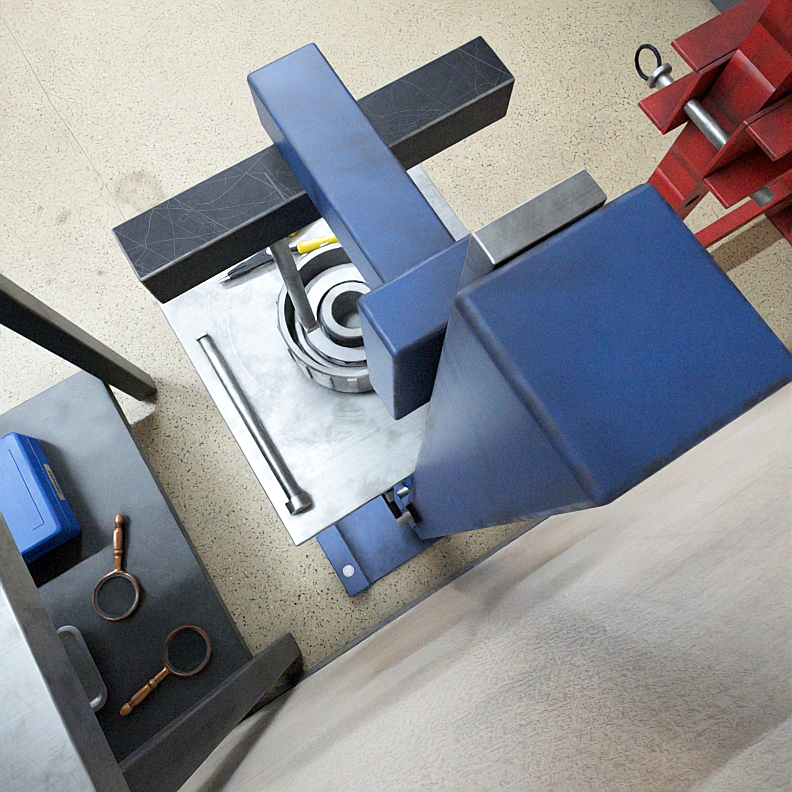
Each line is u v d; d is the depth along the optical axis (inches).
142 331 56.20
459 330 6.84
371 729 20.34
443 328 9.67
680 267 6.48
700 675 10.47
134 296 57.04
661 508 25.48
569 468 6.06
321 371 22.67
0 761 15.85
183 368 55.35
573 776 9.90
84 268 57.71
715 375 6.19
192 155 60.76
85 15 64.85
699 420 6.07
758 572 13.11
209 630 43.26
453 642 25.51
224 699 29.66
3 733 16.01
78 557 44.43
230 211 13.63
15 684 16.30
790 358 6.25
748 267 58.07
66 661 17.65
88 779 15.78
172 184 59.95
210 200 13.70
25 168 60.31
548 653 16.57
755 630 10.79
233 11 65.07
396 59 63.68
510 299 6.38
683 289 6.42
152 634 43.17
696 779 7.99
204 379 24.92
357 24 64.74
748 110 25.72
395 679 25.59
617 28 64.77
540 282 6.43
